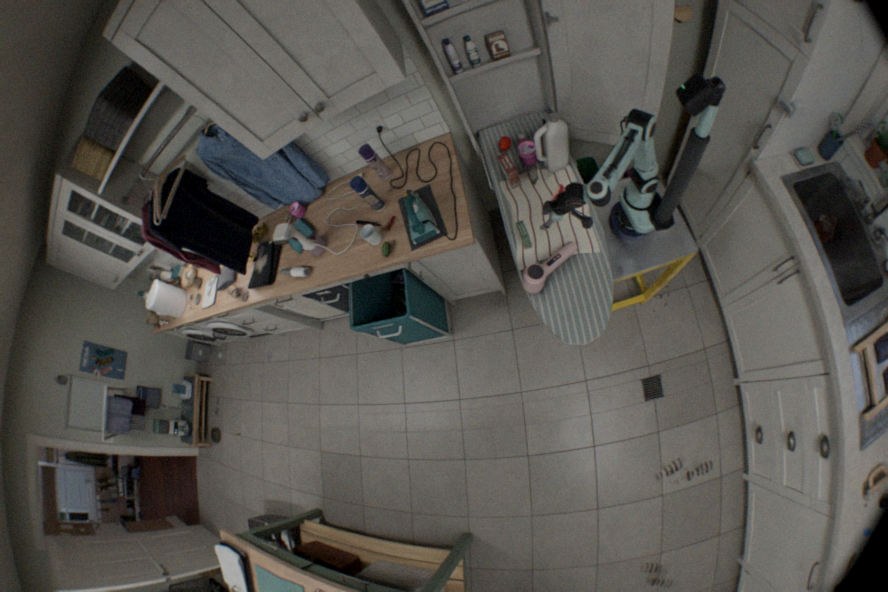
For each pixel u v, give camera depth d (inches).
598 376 57.27
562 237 38.08
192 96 28.83
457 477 63.12
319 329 97.89
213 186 61.94
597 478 48.52
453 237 46.09
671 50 31.56
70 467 101.54
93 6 16.43
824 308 14.38
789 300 22.46
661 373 49.99
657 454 43.81
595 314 32.73
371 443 76.61
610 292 32.62
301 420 90.21
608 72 30.58
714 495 32.05
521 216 42.09
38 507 33.20
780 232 23.19
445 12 30.90
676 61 33.22
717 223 40.98
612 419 52.17
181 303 83.45
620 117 36.51
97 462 121.67
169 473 119.77
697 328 48.40
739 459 31.93
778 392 23.77
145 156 48.66
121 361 91.61
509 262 77.48
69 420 61.45
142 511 126.78
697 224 49.43
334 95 33.24
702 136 15.94
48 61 15.17
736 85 23.09
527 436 59.89
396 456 72.07
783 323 23.99
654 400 48.81
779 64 12.89
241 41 24.08
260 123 35.78
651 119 18.23
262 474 89.58
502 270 77.66
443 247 46.30
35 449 43.24
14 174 21.62
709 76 28.28
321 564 56.25
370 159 52.62
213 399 117.16
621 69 28.88
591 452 51.62
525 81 43.27
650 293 49.78
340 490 74.84
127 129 31.67
